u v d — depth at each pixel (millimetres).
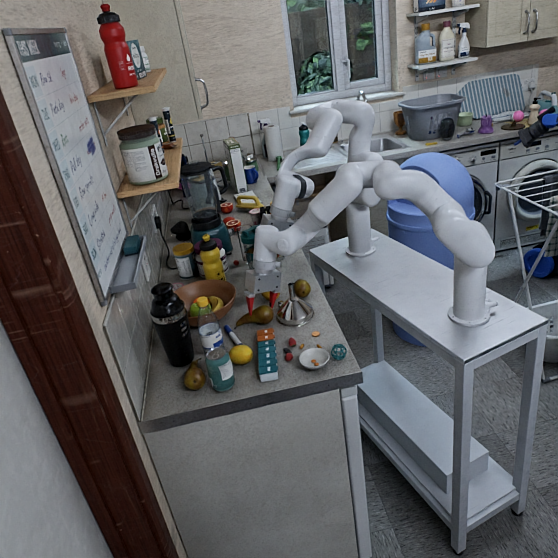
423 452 1906
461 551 1778
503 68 3726
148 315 1680
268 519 1557
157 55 2178
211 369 1328
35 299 918
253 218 2405
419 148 3240
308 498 1548
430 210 1381
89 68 1581
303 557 1669
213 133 3540
